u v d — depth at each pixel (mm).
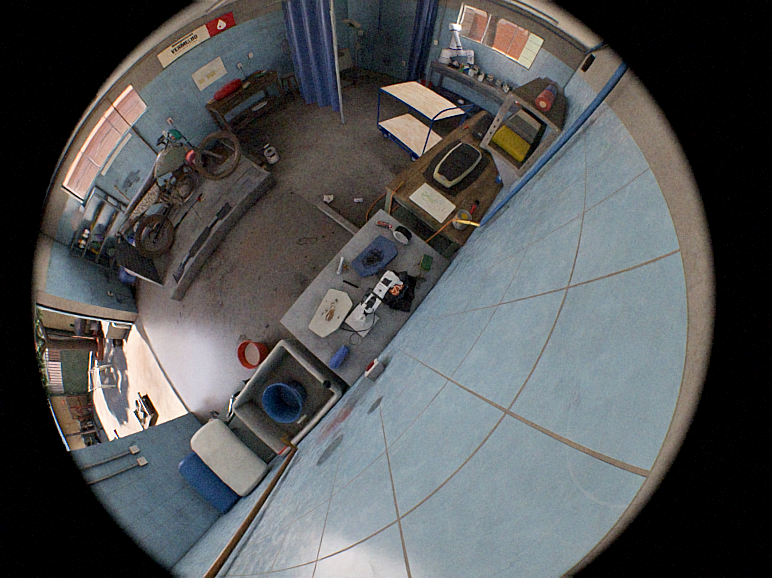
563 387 105
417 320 934
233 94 1691
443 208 1376
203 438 913
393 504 150
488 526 63
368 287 1257
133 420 1616
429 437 216
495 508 73
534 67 1102
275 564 105
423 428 244
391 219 1349
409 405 342
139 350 1888
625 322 72
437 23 1234
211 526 642
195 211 2061
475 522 73
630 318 68
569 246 196
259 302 2091
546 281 215
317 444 681
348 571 75
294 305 1241
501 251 482
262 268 2153
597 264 129
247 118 2337
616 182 114
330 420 879
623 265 90
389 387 535
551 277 208
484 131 1479
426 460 182
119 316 1573
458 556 52
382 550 92
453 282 804
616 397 54
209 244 2045
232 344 2004
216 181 2138
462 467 134
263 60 1707
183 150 1297
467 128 1565
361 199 2259
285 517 269
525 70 1272
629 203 88
